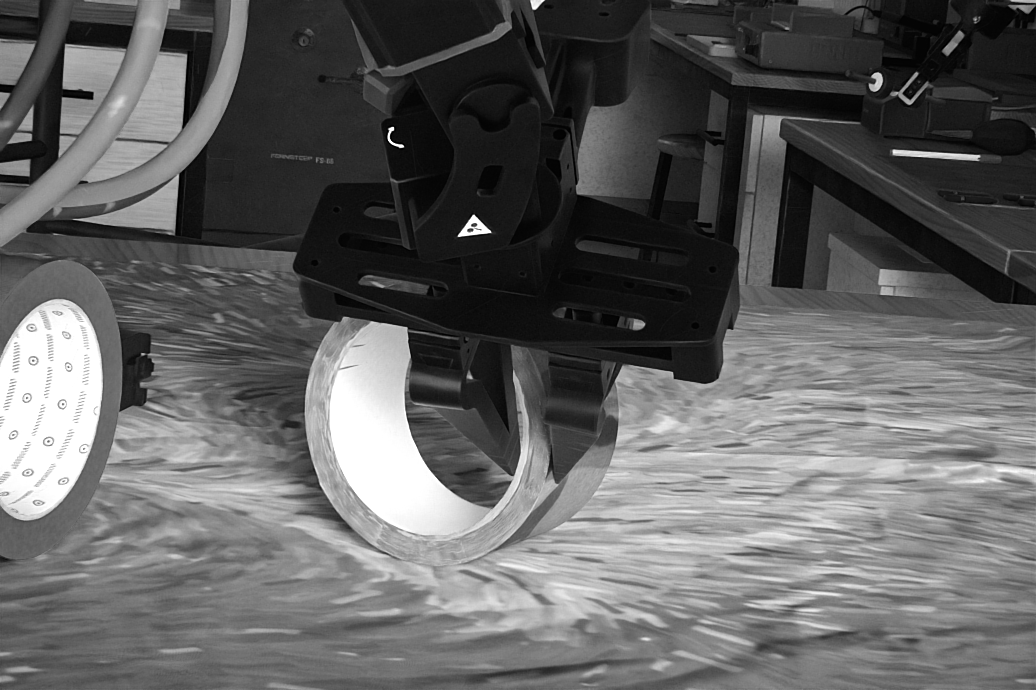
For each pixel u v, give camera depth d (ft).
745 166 17.011
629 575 3.655
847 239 14.003
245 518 3.764
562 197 3.185
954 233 11.097
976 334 5.685
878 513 4.122
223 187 23.398
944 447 4.610
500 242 3.102
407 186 3.075
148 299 5.228
